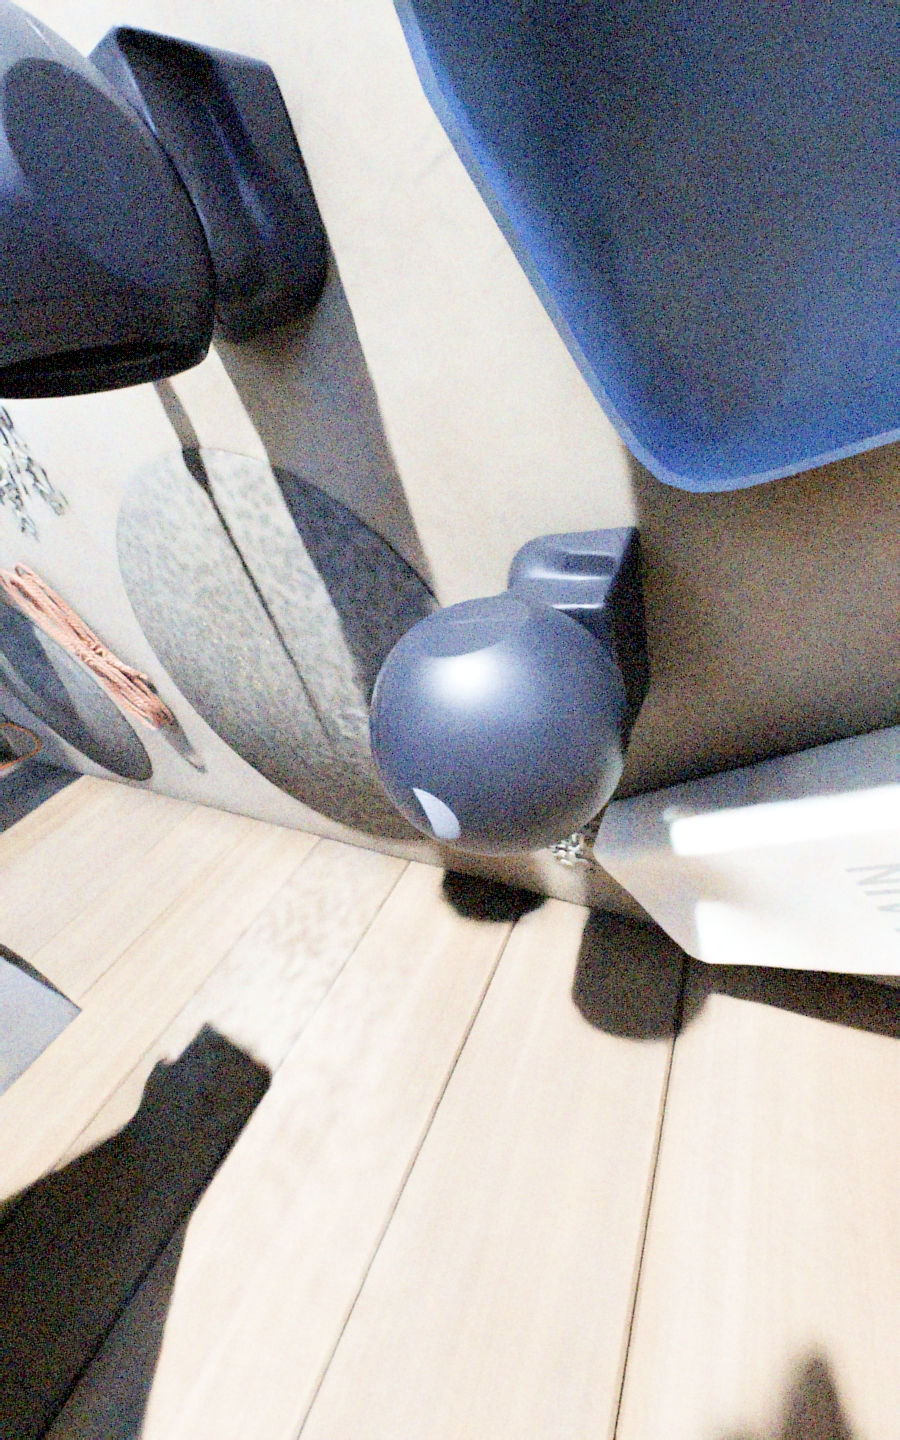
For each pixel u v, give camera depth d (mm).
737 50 129
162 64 156
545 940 421
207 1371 276
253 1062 412
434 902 488
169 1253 325
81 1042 480
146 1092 419
